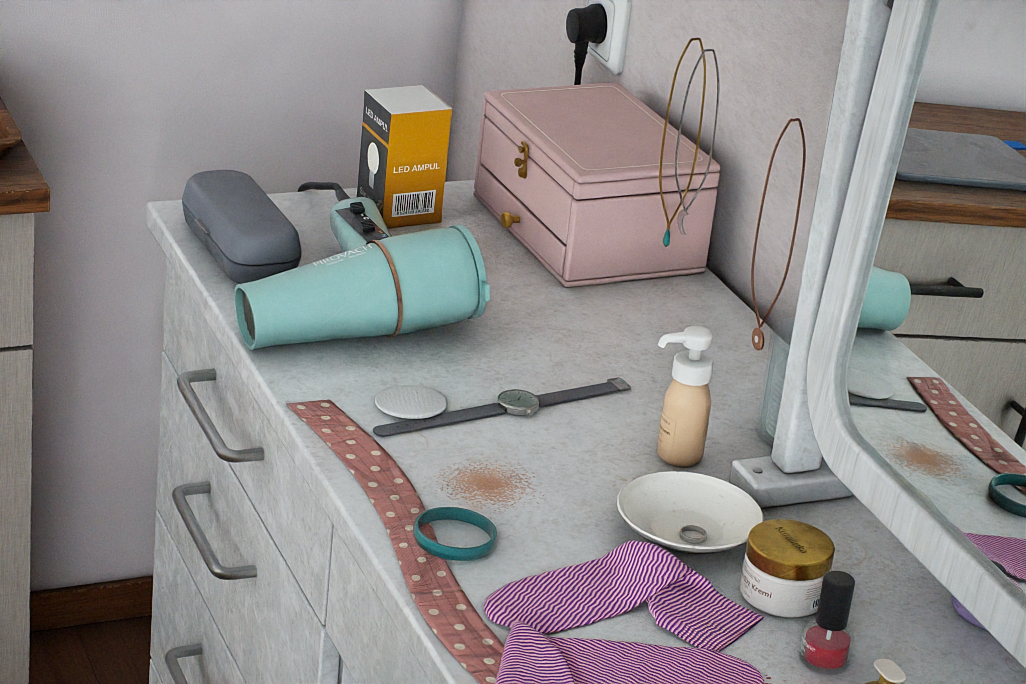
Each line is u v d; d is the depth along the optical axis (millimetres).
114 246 2725
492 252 2187
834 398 1717
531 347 2023
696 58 2232
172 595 2322
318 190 2274
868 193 1665
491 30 2684
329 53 2720
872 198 1662
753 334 1981
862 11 1659
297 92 2726
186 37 2643
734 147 2178
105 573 2923
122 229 2719
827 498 1838
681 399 1836
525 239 2197
